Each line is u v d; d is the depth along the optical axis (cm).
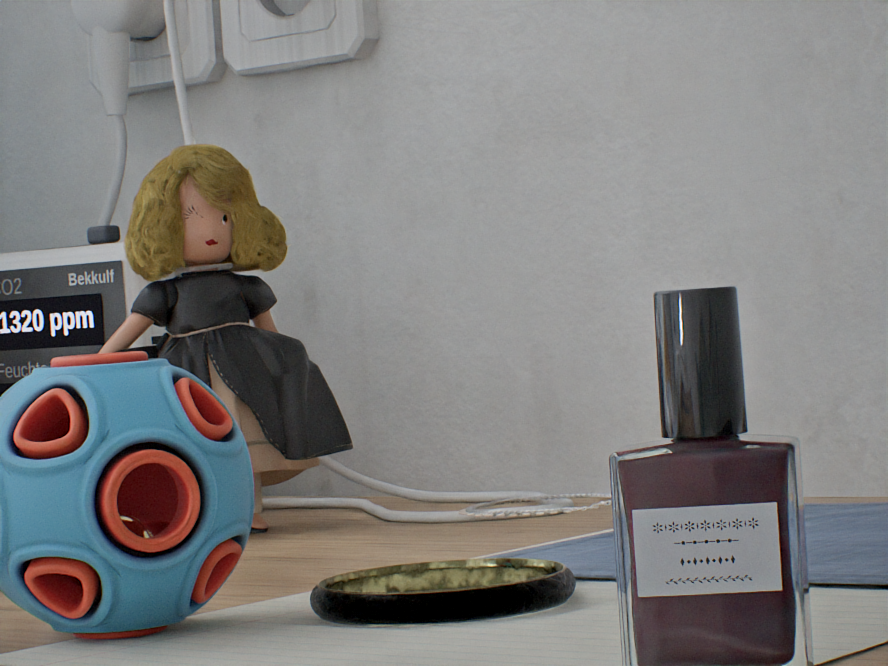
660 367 49.0
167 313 88.2
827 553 68.2
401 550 80.0
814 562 66.5
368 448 102.2
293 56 102.1
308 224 103.6
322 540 85.0
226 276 88.8
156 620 62.3
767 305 89.3
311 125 103.1
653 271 92.4
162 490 66.2
